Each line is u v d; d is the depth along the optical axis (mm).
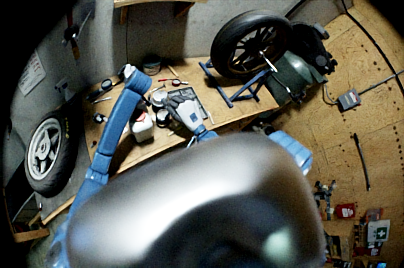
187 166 108
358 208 1467
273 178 117
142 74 341
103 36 285
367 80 753
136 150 604
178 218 84
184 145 1406
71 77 329
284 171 126
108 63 476
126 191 86
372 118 923
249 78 1085
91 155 490
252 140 142
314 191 2169
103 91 533
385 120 764
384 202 1015
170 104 544
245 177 109
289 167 133
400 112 518
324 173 1874
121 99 340
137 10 267
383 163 957
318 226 134
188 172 103
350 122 1219
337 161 1606
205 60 929
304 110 1717
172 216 82
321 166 1877
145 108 495
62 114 330
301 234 111
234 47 539
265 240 118
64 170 345
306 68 943
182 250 91
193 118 587
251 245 115
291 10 515
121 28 318
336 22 568
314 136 1778
